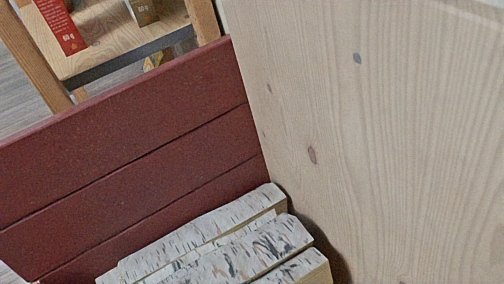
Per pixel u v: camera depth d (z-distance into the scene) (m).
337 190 0.525
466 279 0.358
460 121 0.271
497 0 0.240
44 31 0.819
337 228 0.597
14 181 0.553
